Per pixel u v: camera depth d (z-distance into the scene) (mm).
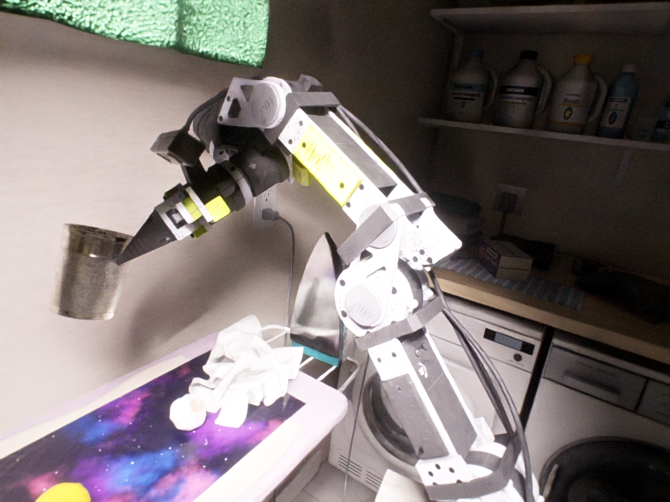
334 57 1060
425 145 1738
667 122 1312
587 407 1087
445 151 1817
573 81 1375
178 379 712
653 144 1234
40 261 601
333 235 1287
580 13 1242
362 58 1169
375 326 424
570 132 1411
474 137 1740
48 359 647
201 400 616
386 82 1320
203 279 876
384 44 1250
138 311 761
